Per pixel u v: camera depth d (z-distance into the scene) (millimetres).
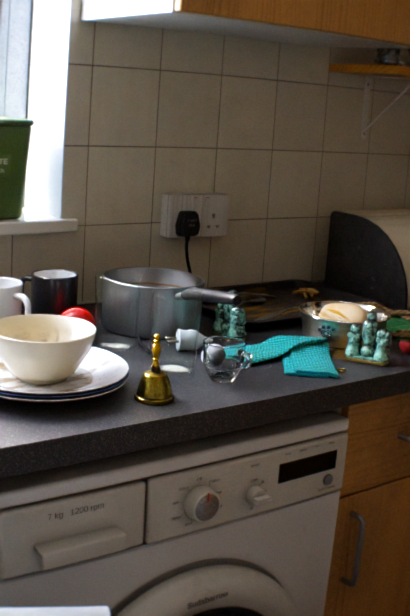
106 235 1735
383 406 1447
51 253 1671
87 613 750
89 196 1693
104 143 1686
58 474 1109
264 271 2002
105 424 1114
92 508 1122
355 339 1459
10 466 1026
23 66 1722
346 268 1968
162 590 1201
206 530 1258
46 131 1686
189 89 1774
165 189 1794
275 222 1989
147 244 1798
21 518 1061
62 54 1613
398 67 1819
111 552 1123
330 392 1328
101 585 1164
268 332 1614
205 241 1884
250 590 1274
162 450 1212
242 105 1862
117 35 1649
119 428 1109
